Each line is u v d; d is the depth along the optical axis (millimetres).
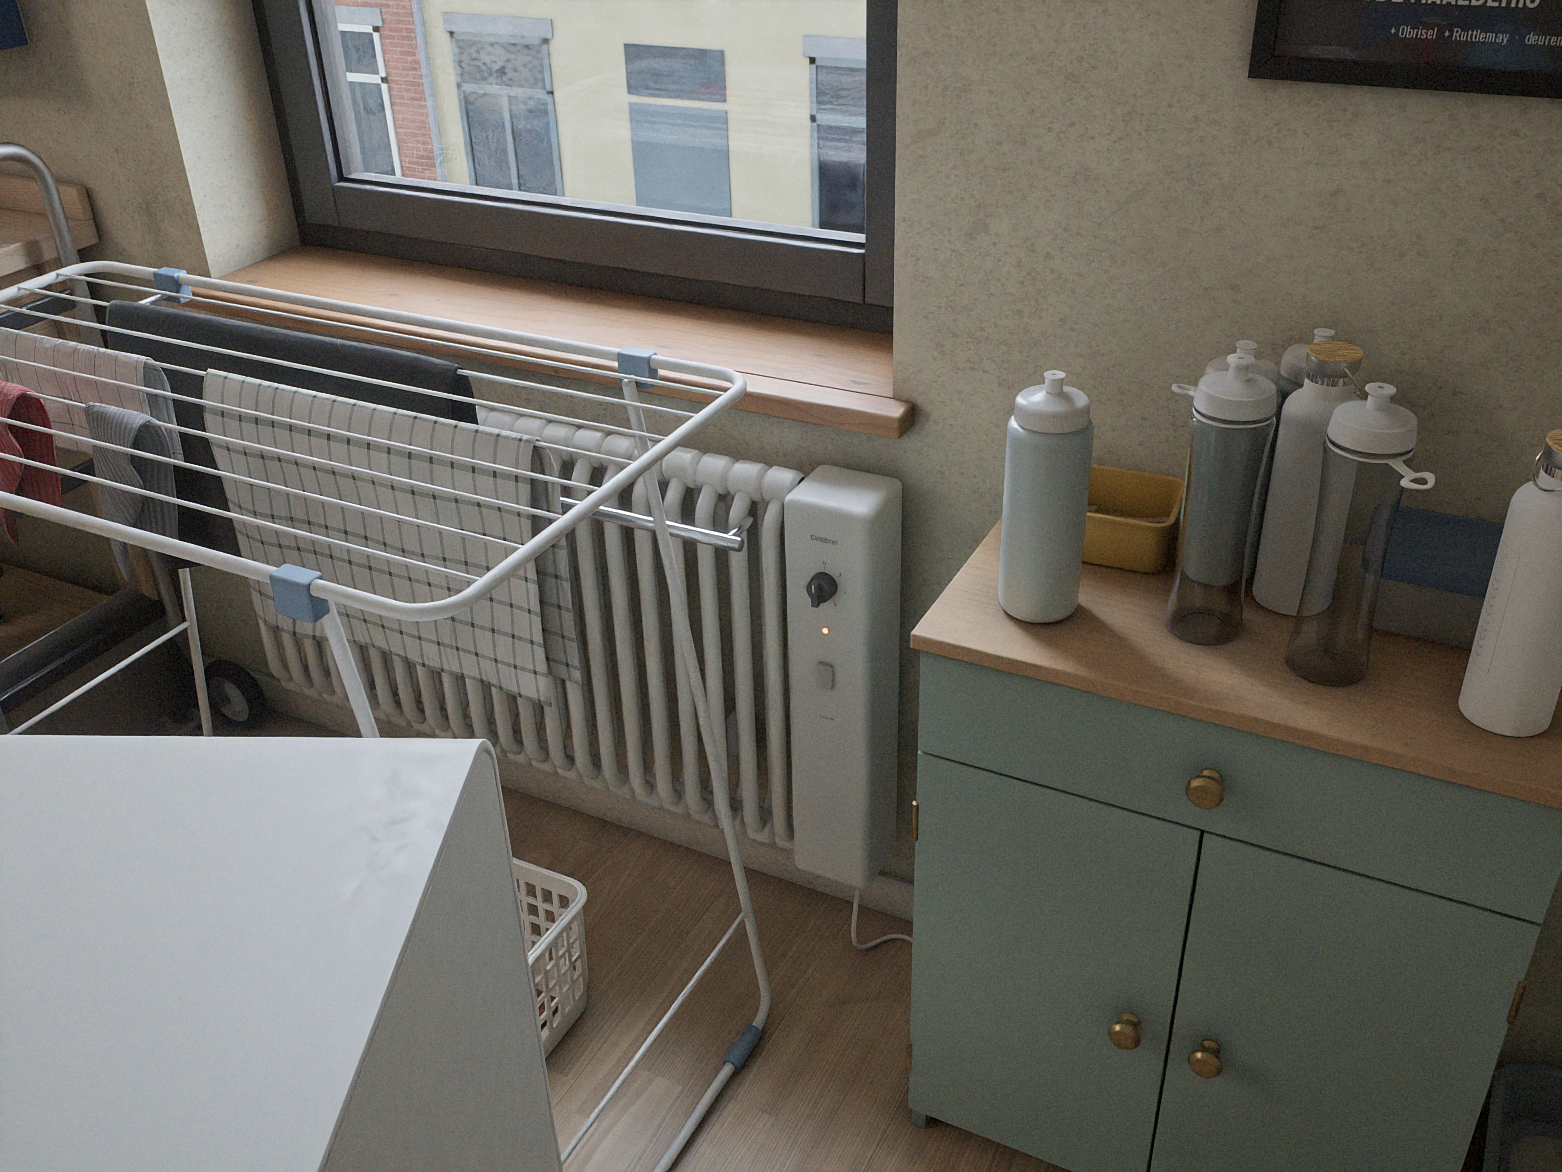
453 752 1013
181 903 888
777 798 1919
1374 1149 1432
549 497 1417
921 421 1691
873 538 1652
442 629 1522
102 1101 760
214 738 1042
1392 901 1287
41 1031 803
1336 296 1408
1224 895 1370
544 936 1800
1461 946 1276
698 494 1831
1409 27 1263
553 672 1536
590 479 1919
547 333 1908
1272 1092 1459
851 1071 1854
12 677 2211
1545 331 1336
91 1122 749
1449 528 1372
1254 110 1362
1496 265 1329
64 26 2035
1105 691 1311
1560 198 1279
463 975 984
